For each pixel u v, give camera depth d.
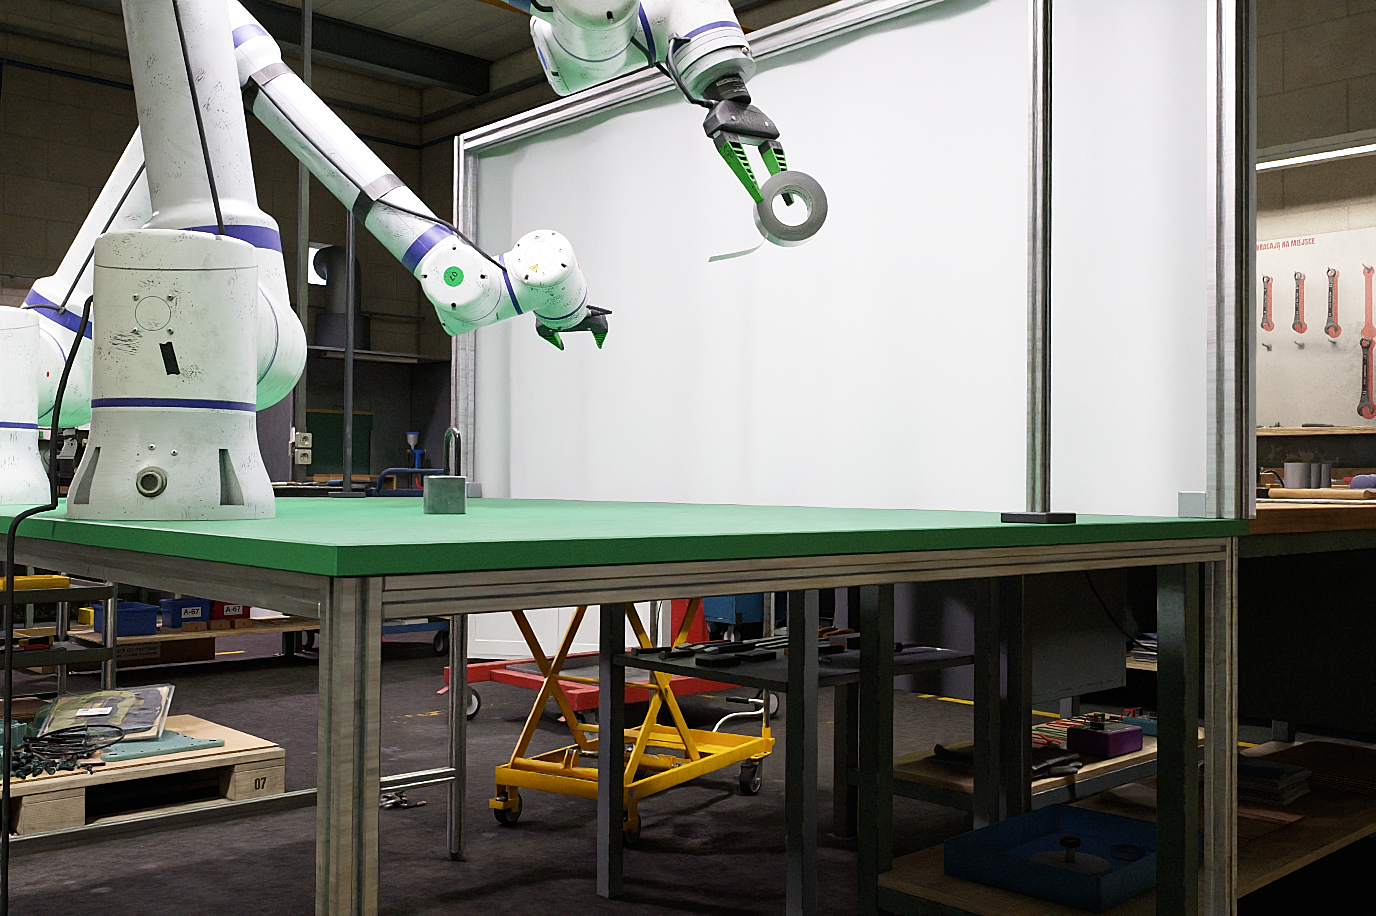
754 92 2.446
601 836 2.807
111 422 1.272
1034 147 1.460
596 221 2.788
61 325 2.028
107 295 1.279
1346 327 5.110
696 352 2.541
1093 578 3.203
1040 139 1.451
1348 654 2.951
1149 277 1.841
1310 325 5.210
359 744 0.871
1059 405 1.948
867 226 2.219
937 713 5.075
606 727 2.802
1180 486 1.807
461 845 3.062
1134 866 2.191
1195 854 1.928
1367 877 2.988
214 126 1.493
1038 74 1.455
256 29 1.944
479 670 4.850
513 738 4.505
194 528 1.070
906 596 3.199
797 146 2.365
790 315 2.366
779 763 4.145
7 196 8.053
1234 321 1.695
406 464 9.773
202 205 1.476
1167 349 1.819
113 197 2.051
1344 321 5.116
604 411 2.744
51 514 1.417
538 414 2.935
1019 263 1.992
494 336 3.073
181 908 2.696
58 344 2.016
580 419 2.830
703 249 2.532
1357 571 2.941
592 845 3.192
